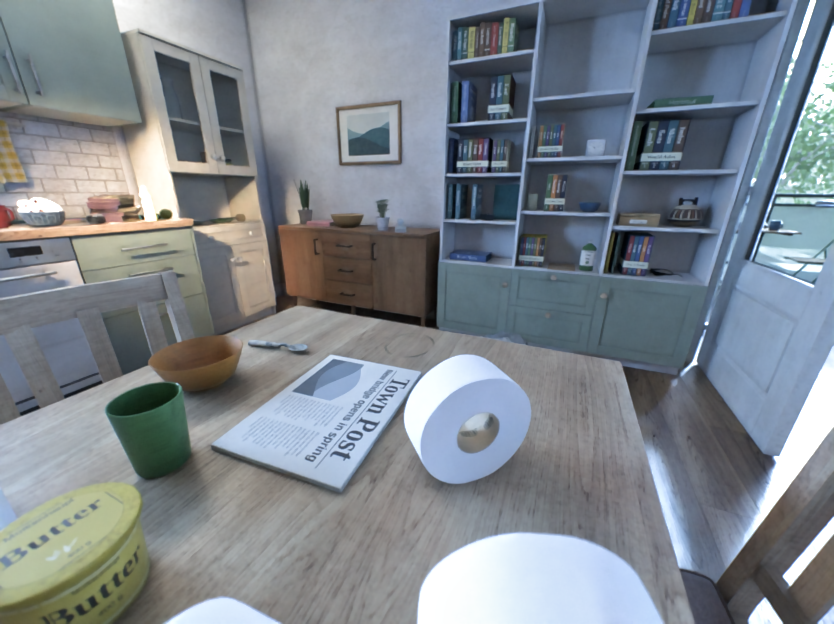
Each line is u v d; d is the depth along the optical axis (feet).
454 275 7.992
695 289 6.116
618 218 6.582
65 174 6.485
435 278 8.732
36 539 0.823
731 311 6.241
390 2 7.739
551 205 6.883
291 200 10.660
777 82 5.649
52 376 2.483
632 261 6.568
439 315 8.464
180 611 0.891
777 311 4.997
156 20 7.469
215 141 7.731
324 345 2.446
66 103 5.586
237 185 9.223
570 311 7.133
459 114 7.180
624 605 0.529
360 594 0.932
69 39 5.510
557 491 1.260
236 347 2.065
